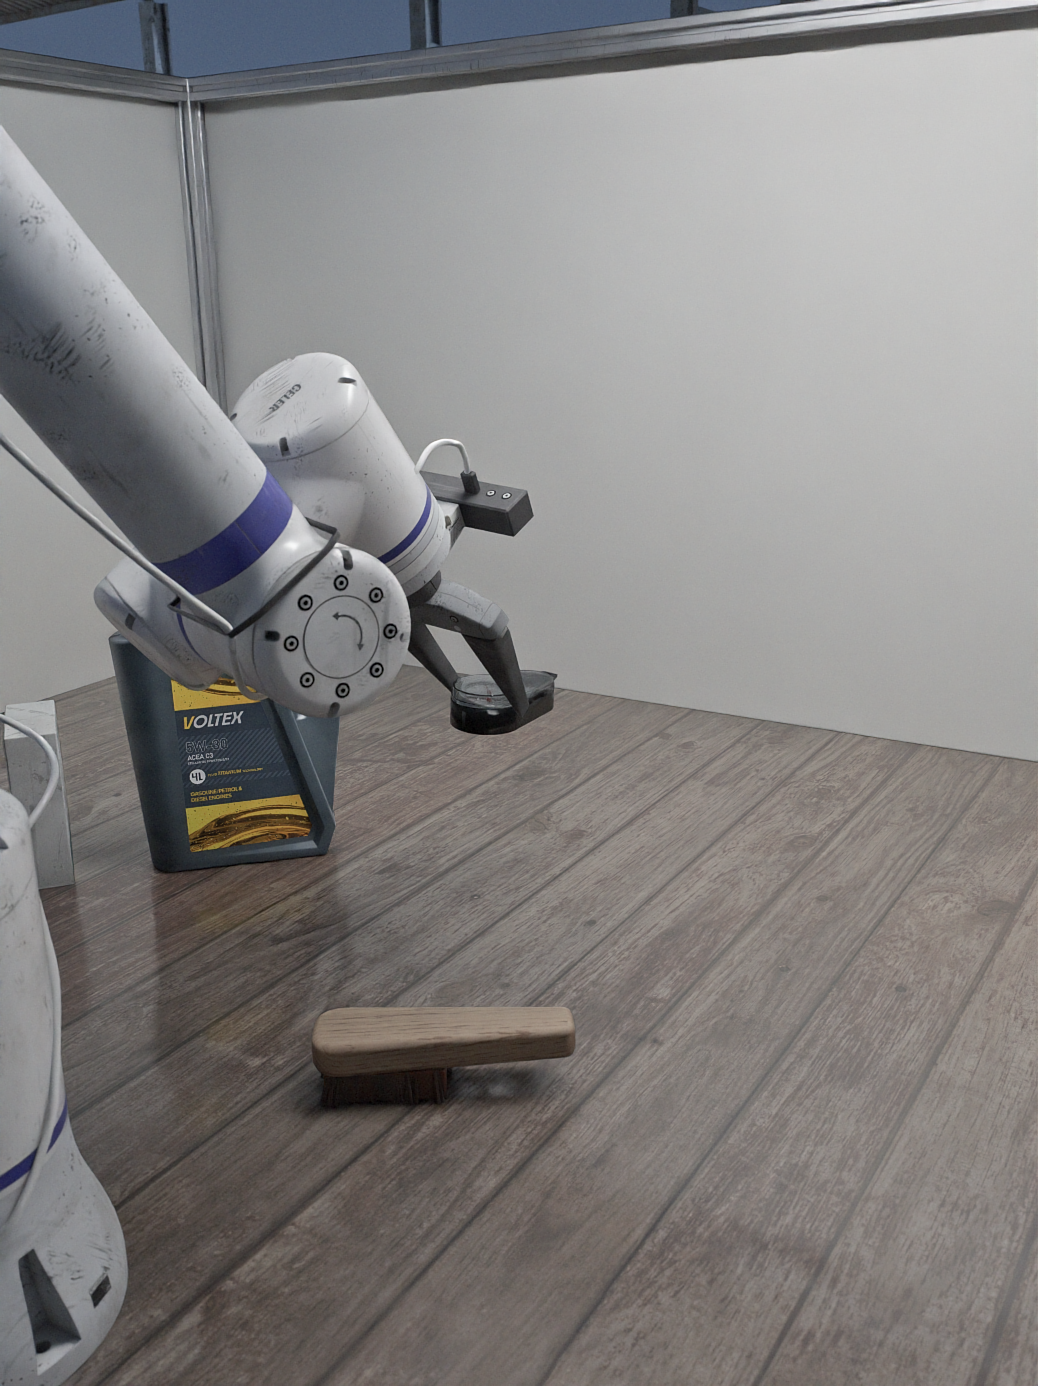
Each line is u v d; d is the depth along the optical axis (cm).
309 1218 80.7
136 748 125.9
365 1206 81.7
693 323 161.2
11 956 65.3
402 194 177.3
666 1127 88.8
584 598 178.9
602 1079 94.2
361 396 89.8
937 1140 86.9
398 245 179.6
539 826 138.1
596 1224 79.8
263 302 193.8
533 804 144.0
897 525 154.9
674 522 169.3
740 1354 70.0
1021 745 154.1
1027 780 148.2
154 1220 80.8
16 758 121.6
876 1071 94.6
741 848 131.9
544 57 159.0
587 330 168.6
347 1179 84.2
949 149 141.7
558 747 161.4
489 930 116.2
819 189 149.6
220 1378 69.0
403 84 173.0
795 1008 102.9
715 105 153.1
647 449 168.6
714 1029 100.2
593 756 158.1
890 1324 71.8
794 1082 93.5
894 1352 69.9
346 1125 89.6
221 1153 86.9
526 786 149.1
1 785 152.3
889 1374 68.5
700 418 163.9
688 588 170.7
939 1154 85.5
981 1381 68.0
